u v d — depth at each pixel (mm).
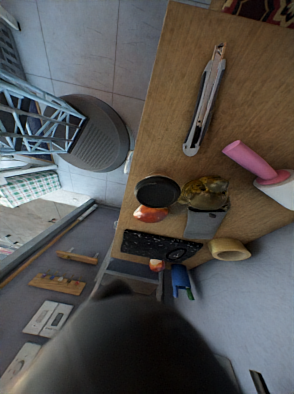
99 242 951
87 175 1198
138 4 509
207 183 172
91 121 613
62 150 705
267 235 297
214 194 174
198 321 396
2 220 2252
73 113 512
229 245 305
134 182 244
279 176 162
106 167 794
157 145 187
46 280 639
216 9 310
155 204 150
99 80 694
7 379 381
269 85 127
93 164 790
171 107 152
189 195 184
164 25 111
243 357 253
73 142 693
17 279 625
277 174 164
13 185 862
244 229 295
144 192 137
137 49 594
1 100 353
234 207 251
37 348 444
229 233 314
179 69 129
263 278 272
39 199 1604
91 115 595
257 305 264
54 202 1601
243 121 151
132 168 222
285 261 247
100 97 748
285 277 238
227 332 300
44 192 1154
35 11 560
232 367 264
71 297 604
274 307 237
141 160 208
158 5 504
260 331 243
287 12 296
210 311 368
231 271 351
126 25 550
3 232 2698
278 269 253
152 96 147
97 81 698
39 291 599
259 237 308
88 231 1033
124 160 824
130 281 624
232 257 336
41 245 813
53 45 626
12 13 574
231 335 290
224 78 128
